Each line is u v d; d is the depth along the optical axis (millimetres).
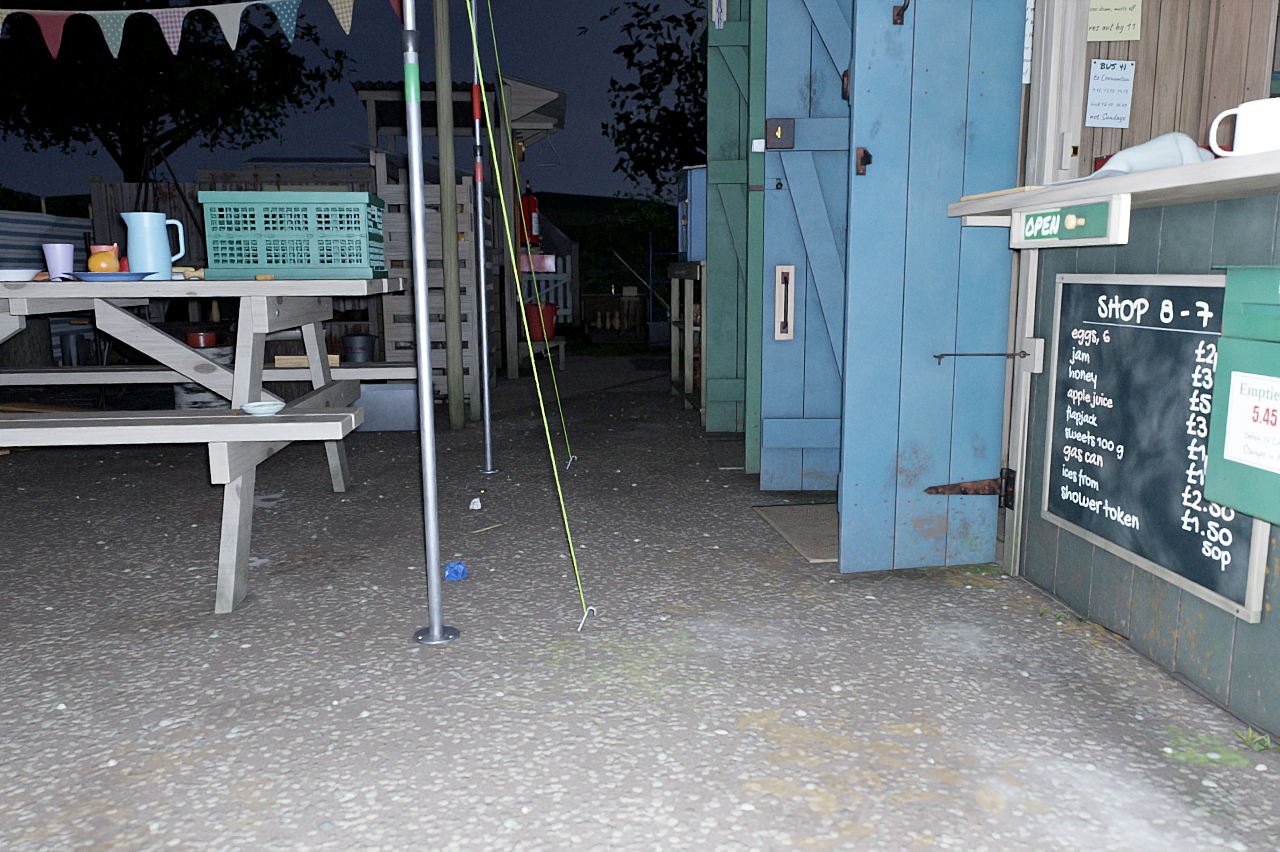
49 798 1410
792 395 3200
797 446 3208
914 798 1394
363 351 7512
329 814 1363
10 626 2099
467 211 4763
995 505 2415
